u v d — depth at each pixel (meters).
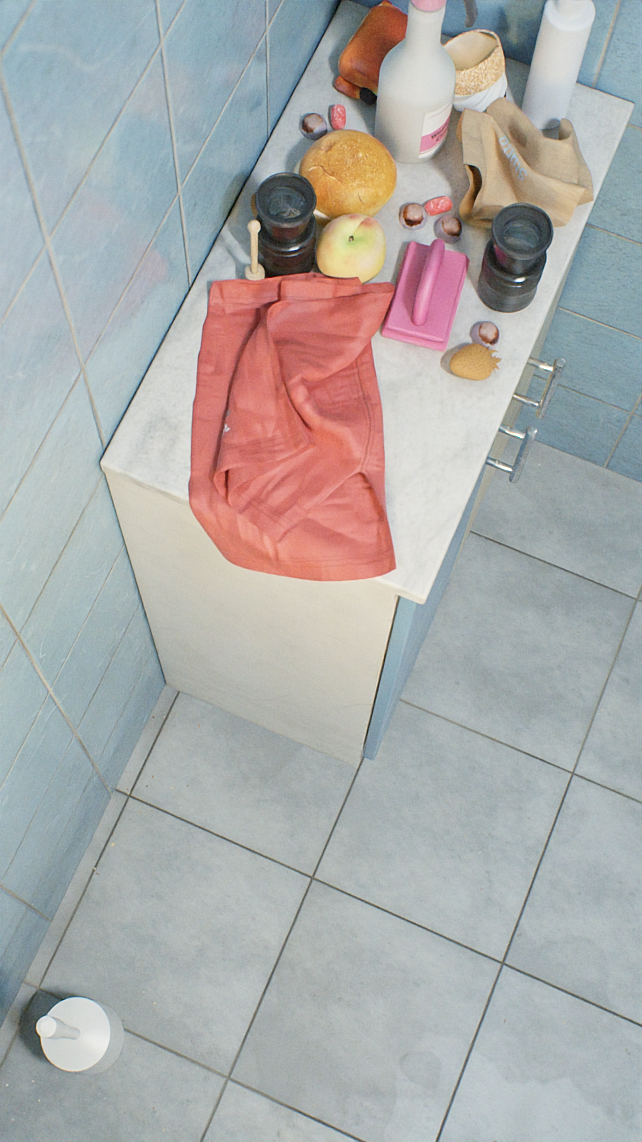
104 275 1.214
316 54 1.568
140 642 1.907
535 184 1.459
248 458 1.386
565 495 2.303
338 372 1.431
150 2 1.076
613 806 2.133
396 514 1.384
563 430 2.265
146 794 2.134
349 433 1.381
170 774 2.144
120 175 1.158
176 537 1.519
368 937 2.066
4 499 1.194
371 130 1.535
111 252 1.208
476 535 2.279
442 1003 2.035
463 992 2.041
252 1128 1.977
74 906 2.077
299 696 1.906
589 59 1.524
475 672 2.202
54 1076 1.998
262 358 1.415
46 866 1.892
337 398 1.421
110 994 2.036
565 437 2.283
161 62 1.147
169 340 1.447
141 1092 1.992
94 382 1.300
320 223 1.485
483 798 2.135
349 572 1.364
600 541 2.277
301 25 1.490
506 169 1.492
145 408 1.421
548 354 2.083
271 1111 1.985
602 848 2.112
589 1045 2.017
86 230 1.133
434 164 1.521
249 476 1.378
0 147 0.930
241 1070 2.003
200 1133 1.974
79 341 1.219
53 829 1.847
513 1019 2.029
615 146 1.531
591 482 2.312
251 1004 2.033
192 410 1.420
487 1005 2.035
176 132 1.247
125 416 1.418
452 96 1.450
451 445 1.409
